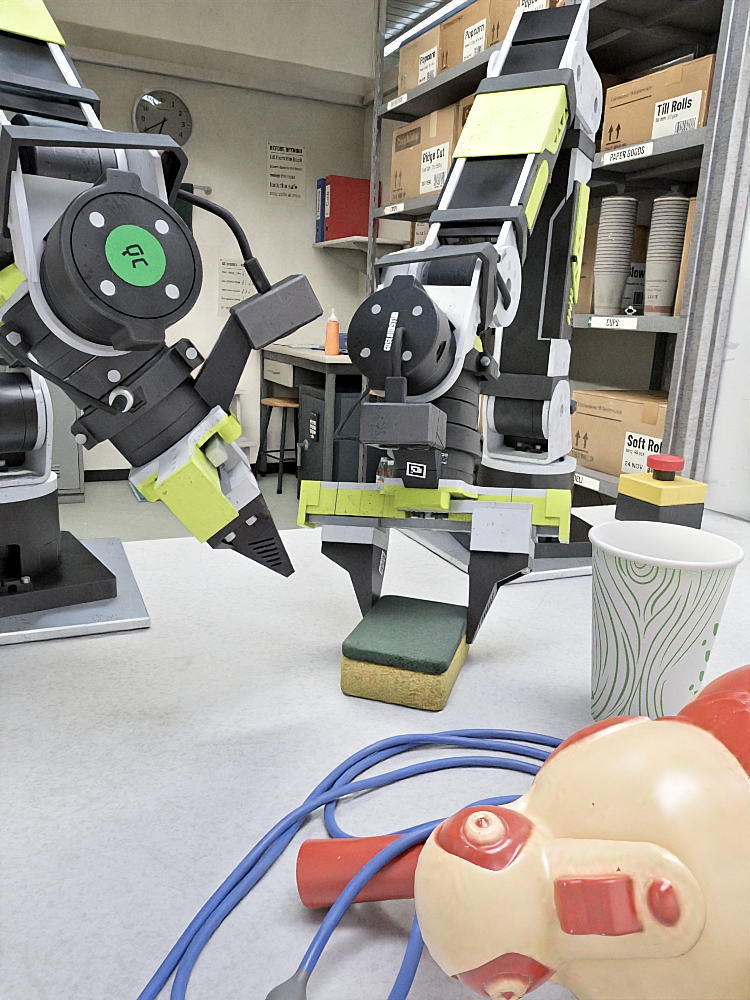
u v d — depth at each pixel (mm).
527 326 687
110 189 314
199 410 395
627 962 179
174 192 368
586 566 686
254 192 3973
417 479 487
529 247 674
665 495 824
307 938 277
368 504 524
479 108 587
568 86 566
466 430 501
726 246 890
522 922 177
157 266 323
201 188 3791
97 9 3494
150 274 321
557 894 177
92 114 404
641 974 178
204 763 380
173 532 3165
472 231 536
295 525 3349
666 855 172
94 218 309
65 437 3452
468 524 506
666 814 182
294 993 239
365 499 525
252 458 4321
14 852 313
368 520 521
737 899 173
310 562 690
